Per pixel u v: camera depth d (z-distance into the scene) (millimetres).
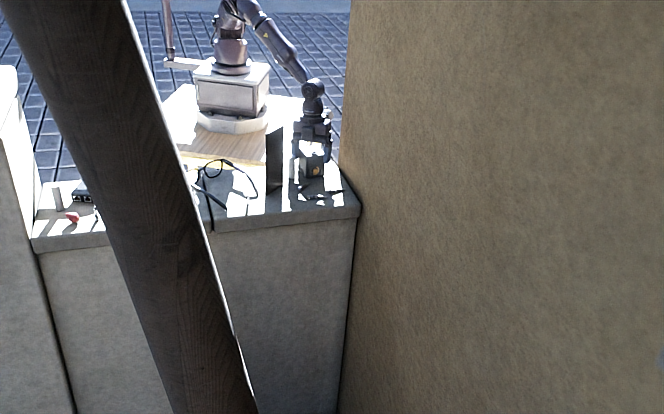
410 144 1135
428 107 1045
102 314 1399
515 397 872
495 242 878
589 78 657
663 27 558
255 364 1659
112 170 735
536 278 790
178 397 1005
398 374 1331
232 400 1039
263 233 1418
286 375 1727
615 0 611
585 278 698
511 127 809
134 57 688
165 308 884
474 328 968
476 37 871
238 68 1753
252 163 1673
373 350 1485
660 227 585
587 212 682
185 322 905
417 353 1211
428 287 1124
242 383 1059
